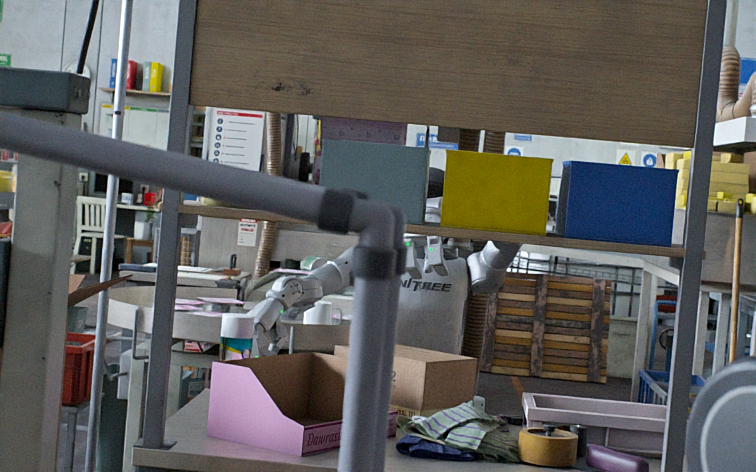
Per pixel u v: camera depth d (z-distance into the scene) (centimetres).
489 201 233.1
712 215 519.8
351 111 232.9
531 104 231.5
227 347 273.7
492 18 231.4
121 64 411.2
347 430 75.6
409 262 292.7
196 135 1584.8
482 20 231.5
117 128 411.9
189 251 1383.8
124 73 411.6
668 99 230.5
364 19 232.3
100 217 1592.5
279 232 605.6
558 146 1573.7
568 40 230.9
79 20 1593.4
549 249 1053.8
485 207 233.2
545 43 231.1
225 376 248.7
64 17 1594.4
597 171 232.2
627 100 230.8
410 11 232.0
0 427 186.9
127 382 447.5
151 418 235.8
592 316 1010.3
